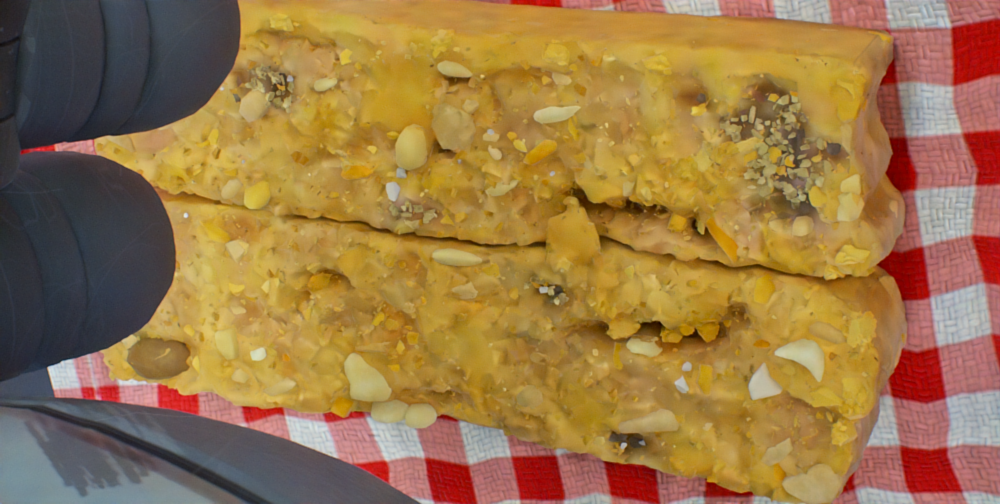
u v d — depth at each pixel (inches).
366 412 10.19
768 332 8.58
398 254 9.11
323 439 10.34
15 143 6.16
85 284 6.92
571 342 8.96
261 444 2.89
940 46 8.56
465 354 9.14
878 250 8.33
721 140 8.37
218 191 9.34
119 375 9.92
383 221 9.12
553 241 8.80
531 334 8.97
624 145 8.54
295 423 10.37
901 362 9.07
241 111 9.10
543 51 8.54
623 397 8.94
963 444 9.10
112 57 6.21
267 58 9.05
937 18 8.52
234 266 9.48
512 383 9.10
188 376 9.79
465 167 8.86
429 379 9.25
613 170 8.57
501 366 9.08
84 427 2.80
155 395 10.64
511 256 8.94
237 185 9.27
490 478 10.06
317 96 9.02
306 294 9.47
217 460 2.79
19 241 6.76
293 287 9.38
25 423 2.79
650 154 8.51
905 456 9.21
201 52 6.43
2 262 6.70
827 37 8.41
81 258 6.91
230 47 6.56
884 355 8.54
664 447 9.00
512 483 10.02
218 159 9.25
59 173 7.01
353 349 9.36
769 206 8.47
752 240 8.50
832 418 8.66
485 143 8.79
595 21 8.81
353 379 9.34
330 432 10.31
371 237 9.16
